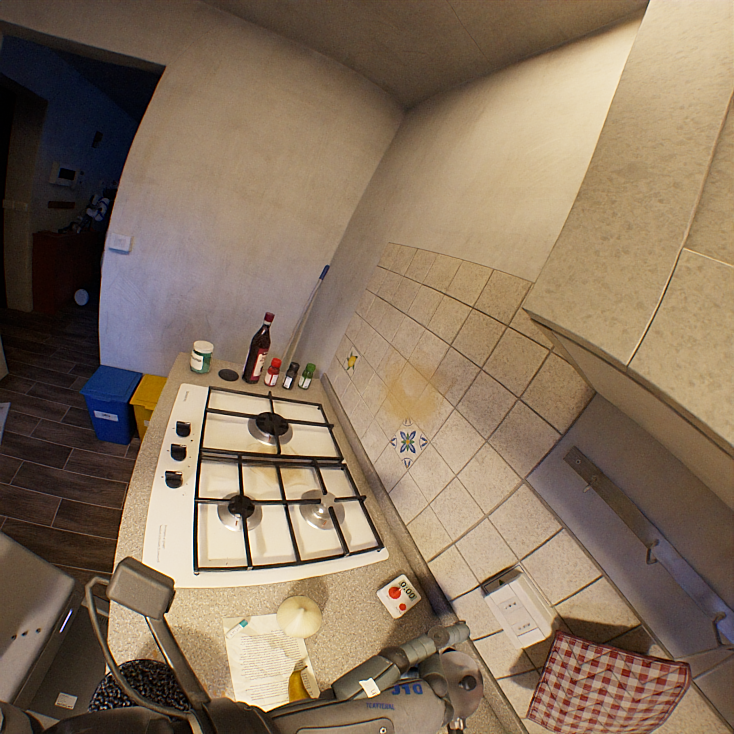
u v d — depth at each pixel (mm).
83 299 1835
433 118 741
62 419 939
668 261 58
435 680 65
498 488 383
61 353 1259
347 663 257
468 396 481
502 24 260
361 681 64
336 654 267
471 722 171
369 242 1001
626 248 76
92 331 1678
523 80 363
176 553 301
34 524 467
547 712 112
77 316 1685
